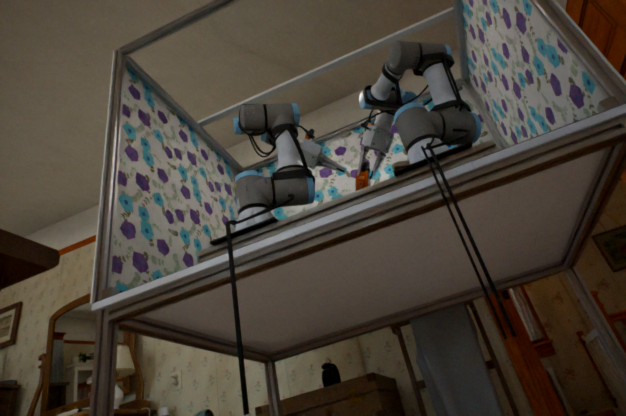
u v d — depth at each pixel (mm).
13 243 412
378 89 1301
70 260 3461
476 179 893
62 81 2576
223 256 1008
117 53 1620
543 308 4384
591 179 1054
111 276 1184
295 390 2345
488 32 1564
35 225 3716
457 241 1212
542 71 1224
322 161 1541
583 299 1513
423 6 2674
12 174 3141
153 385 2673
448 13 1816
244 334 1529
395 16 2692
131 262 1282
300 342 1802
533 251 1439
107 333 1038
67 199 3514
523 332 2061
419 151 1002
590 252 4463
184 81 2767
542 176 982
